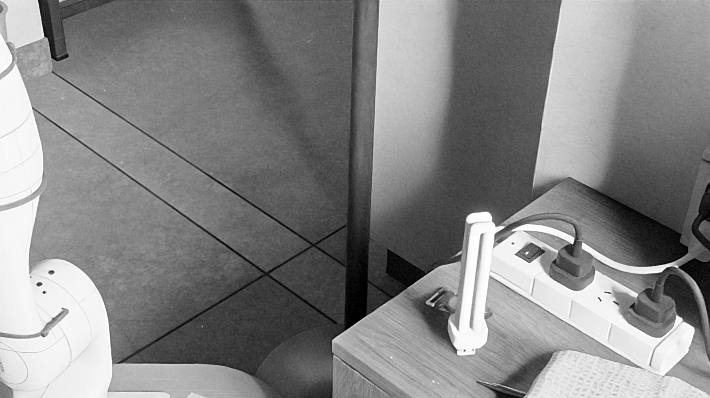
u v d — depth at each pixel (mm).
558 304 1074
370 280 1956
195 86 2486
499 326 1073
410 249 1857
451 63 1594
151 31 2693
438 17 1573
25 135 856
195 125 2354
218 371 1356
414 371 1021
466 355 1039
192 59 2585
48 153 2255
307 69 2560
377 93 1744
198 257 1997
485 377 1017
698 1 1067
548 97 1260
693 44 1092
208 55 2603
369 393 1045
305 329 1850
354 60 1339
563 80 1233
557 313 1081
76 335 973
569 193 1255
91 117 2370
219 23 2735
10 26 2401
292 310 1888
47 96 2435
